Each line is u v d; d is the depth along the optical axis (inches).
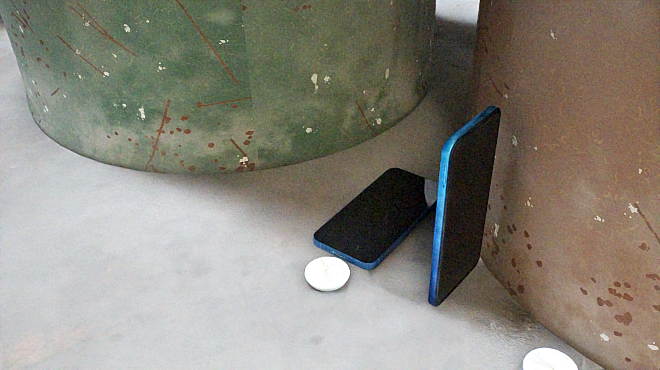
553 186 18.43
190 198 26.53
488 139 19.27
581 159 17.16
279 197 26.46
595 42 15.60
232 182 27.40
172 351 20.02
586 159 17.00
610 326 18.53
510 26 18.76
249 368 19.43
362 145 29.60
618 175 16.36
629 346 18.33
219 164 27.71
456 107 32.34
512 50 18.86
